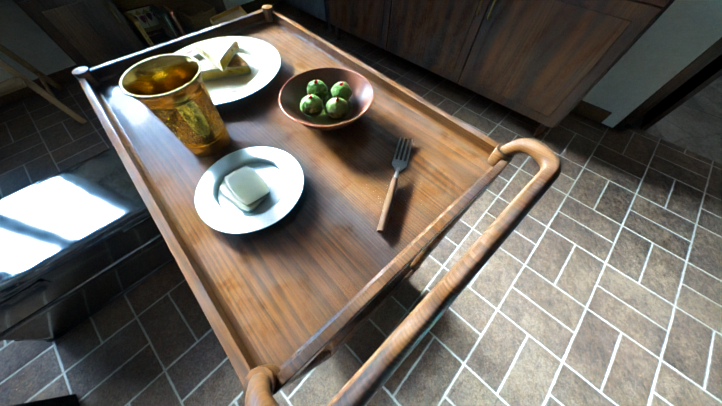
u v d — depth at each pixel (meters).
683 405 0.833
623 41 0.985
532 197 0.282
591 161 1.397
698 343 0.928
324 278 0.302
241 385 0.865
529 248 1.127
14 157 1.427
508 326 0.960
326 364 0.897
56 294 0.832
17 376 0.881
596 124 1.557
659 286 1.037
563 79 1.188
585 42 1.057
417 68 1.890
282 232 0.334
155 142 0.424
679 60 1.202
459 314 0.983
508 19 1.190
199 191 0.351
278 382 0.230
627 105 1.430
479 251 0.248
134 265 0.979
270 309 0.283
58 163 1.402
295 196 0.346
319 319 0.278
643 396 0.846
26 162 1.407
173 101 0.308
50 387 0.864
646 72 1.300
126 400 0.844
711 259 1.097
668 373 0.879
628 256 1.106
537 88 1.286
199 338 0.942
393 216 0.347
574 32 1.061
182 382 0.870
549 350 0.917
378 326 0.961
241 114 0.461
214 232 0.334
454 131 0.427
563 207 1.240
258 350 0.262
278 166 0.380
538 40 1.161
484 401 0.840
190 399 0.845
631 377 0.874
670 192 1.285
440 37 1.466
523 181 1.325
